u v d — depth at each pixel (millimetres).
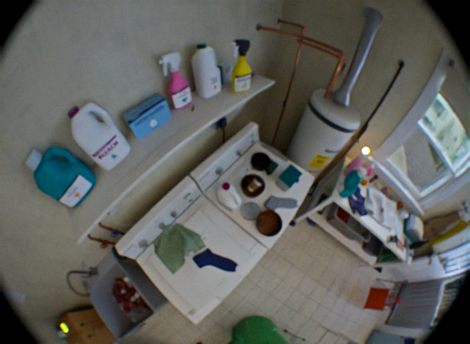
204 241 853
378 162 975
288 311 1185
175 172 1039
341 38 606
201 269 760
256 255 823
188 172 1176
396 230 788
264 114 1696
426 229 600
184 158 1032
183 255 737
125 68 391
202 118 603
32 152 177
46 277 297
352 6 354
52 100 220
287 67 1101
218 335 1042
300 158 1180
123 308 726
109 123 399
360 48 441
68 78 234
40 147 240
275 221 917
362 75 686
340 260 1457
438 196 449
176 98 589
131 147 527
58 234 402
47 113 223
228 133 1313
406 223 763
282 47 982
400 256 656
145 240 772
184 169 1109
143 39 362
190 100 657
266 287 1380
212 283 716
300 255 1561
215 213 970
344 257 1470
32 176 231
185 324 1105
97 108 333
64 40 139
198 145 1074
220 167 1025
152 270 750
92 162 483
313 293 1274
